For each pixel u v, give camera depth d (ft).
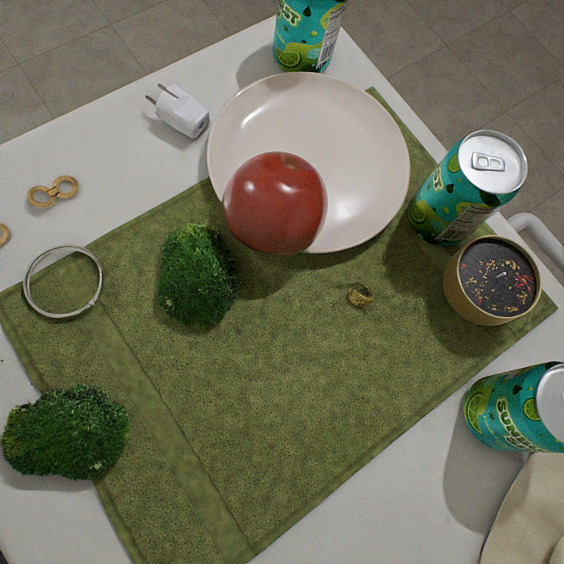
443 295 1.627
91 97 4.903
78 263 1.530
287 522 1.374
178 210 1.617
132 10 5.269
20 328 1.450
